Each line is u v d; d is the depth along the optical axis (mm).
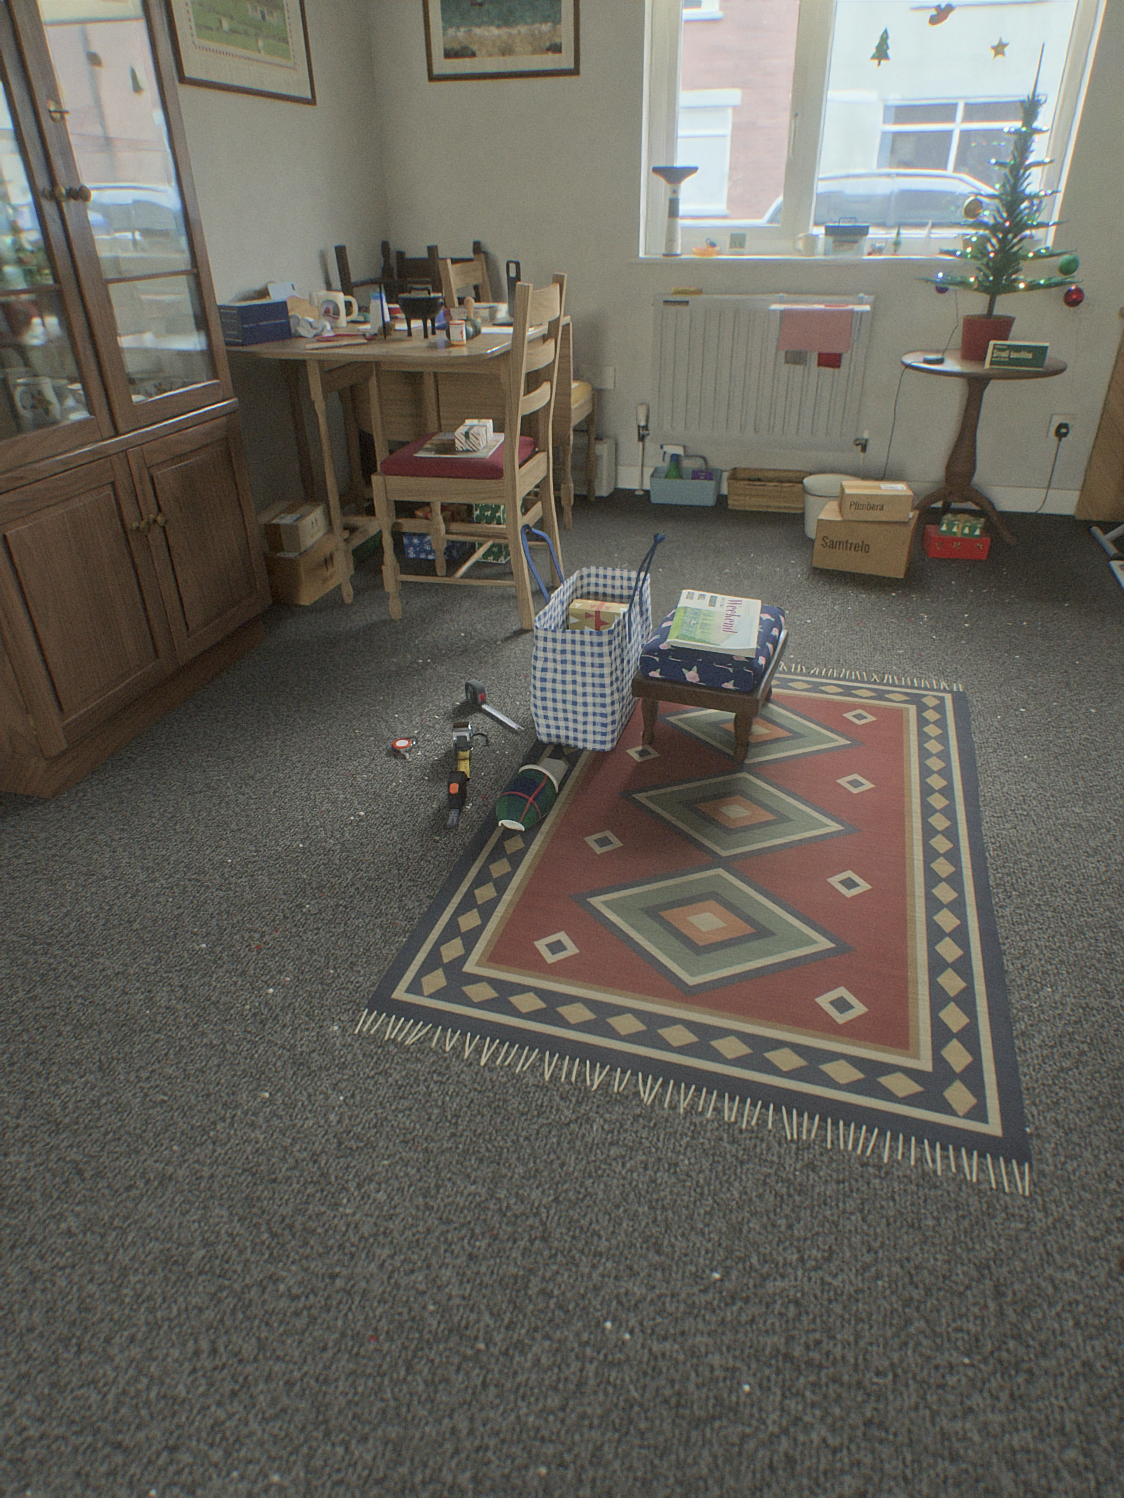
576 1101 1282
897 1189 1164
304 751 2106
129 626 2048
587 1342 1012
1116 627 2659
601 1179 1180
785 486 3716
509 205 3566
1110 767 2012
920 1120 1245
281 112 2940
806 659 2496
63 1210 1151
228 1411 958
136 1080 1321
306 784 1986
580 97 3332
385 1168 1197
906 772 1994
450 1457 921
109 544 1959
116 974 1503
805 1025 1389
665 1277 1072
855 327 3370
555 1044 1363
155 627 2128
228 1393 972
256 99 2811
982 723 2185
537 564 3166
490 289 3735
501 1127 1248
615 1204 1151
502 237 3628
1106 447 3394
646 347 3693
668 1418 948
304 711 2271
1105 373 3341
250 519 2437
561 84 3328
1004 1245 1101
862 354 3412
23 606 1768
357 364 2732
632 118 3324
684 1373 984
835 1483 899
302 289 3174
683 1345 1008
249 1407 961
